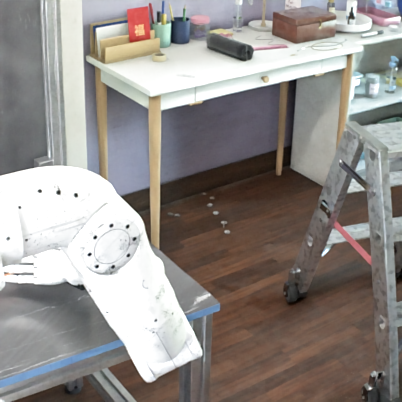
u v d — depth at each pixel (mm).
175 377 2537
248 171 3760
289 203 3573
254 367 2589
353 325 2794
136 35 2983
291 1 3404
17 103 2017
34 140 2092
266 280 3037
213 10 3283
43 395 2436
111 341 1498
